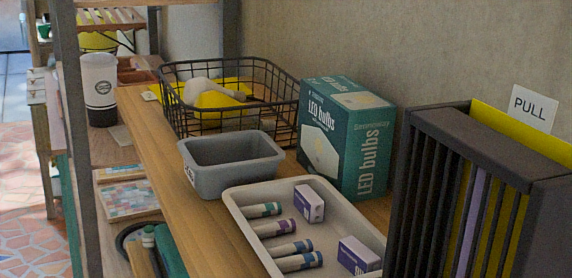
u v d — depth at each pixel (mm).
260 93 1024
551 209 303
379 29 684
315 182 661
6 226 3169
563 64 447
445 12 569
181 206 646
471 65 544
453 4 557
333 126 653
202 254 562
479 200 366
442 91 589
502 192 324
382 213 650
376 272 498
